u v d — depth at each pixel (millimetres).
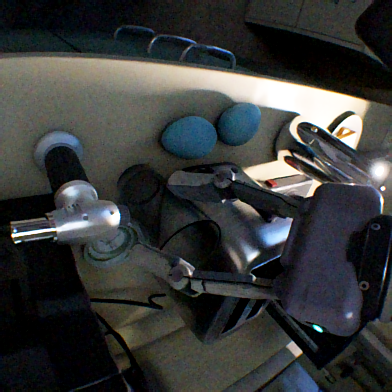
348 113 650
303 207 112
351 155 435
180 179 162
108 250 433
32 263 224
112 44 577
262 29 1429
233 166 469
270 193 126
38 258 231
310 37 1092
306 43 1621
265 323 727
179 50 736
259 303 469
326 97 553
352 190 96
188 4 1130
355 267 81
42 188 318
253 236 332
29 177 300
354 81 1475
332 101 576
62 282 217
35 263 225
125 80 303
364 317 83
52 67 250
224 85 388
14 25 798
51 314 191
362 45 880
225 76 379
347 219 91
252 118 384
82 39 585
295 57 1699
